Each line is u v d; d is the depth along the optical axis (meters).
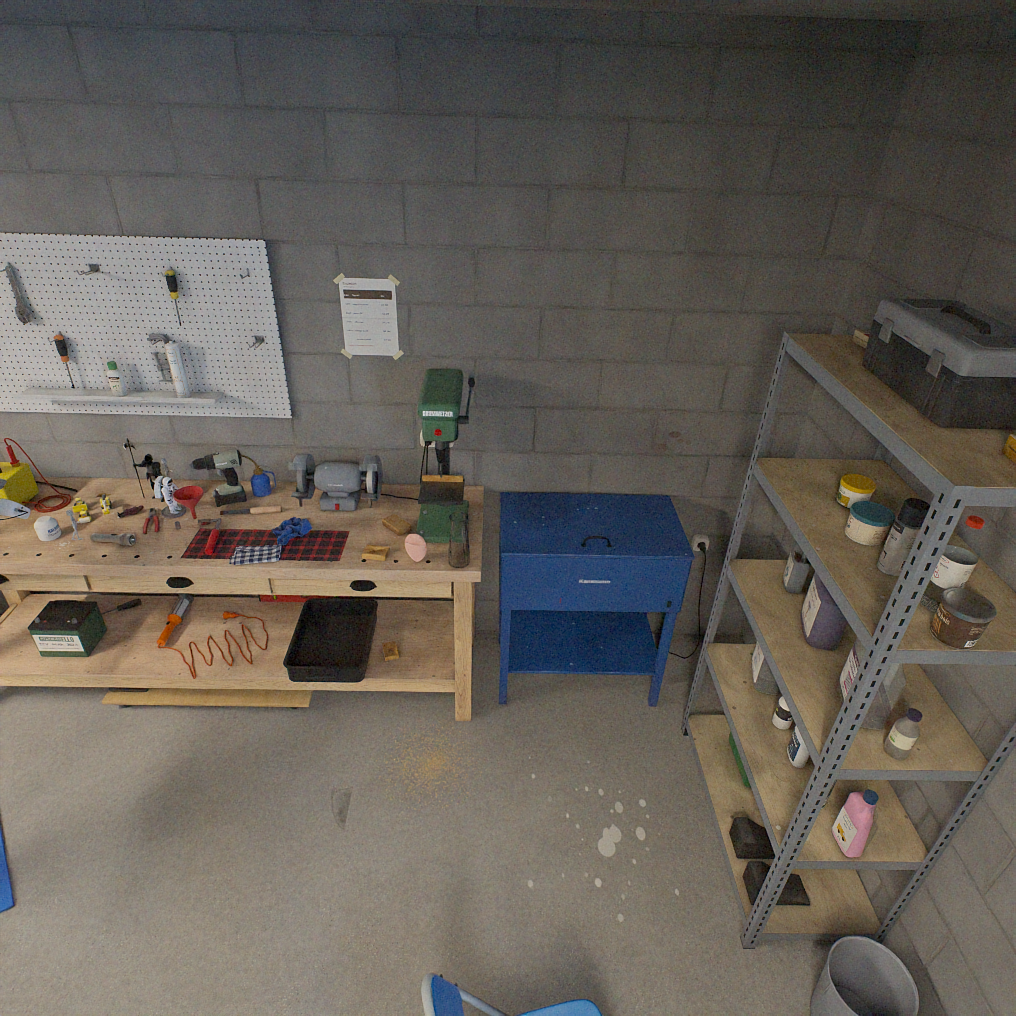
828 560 1.785
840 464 2.234
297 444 2.899
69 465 2.948
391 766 2.802
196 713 3.002
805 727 1.853
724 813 2.556
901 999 1.978
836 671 2.029
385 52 2.145
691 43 2.137
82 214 2.398
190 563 2.487
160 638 2.975
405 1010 2.079
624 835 2.576
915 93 2.146
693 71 2.178
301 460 2.718
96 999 2.080
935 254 2.034
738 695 2.493
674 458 2.948
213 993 2.102
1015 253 1.723
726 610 3.427
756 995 2.139
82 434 2.867
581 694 3.156
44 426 2.846
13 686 3.102
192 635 3.064
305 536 2.647
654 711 3.083
